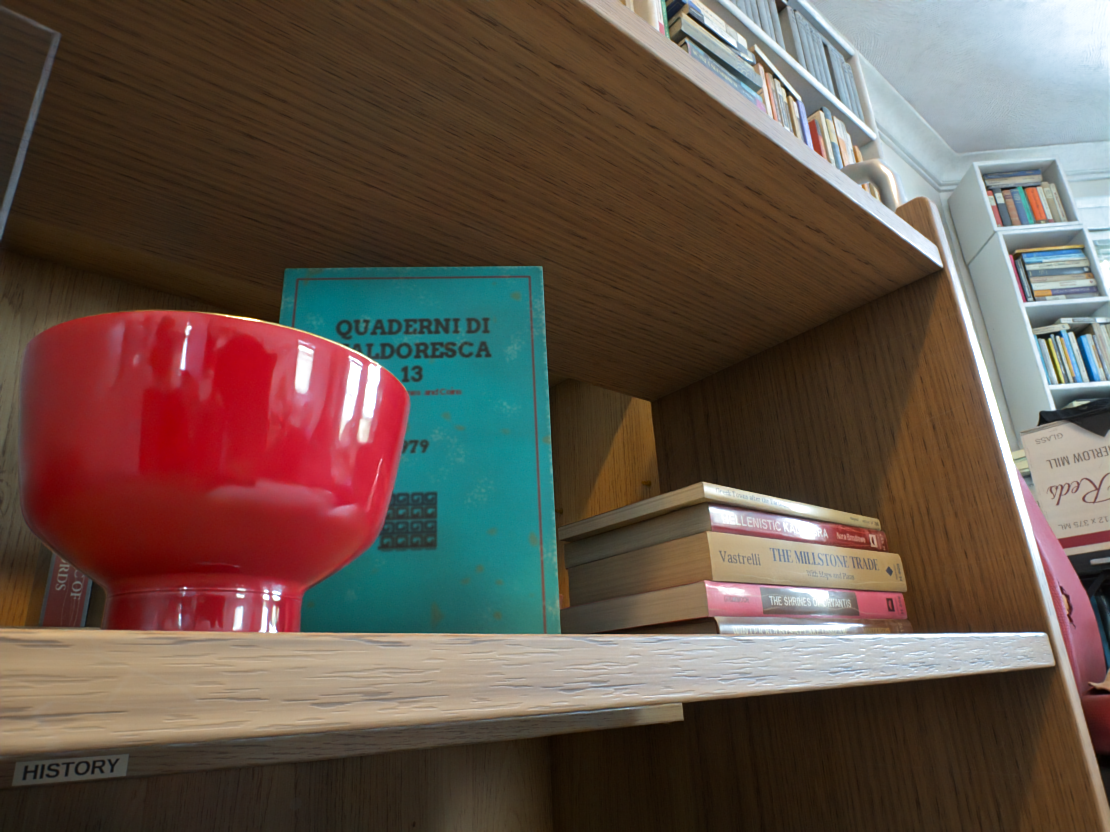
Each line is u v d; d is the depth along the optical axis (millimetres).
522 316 421
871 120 1835
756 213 480
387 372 222
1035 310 2713
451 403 398
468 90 369
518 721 631
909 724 516
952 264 566
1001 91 2798
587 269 535
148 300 780
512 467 387
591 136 405
